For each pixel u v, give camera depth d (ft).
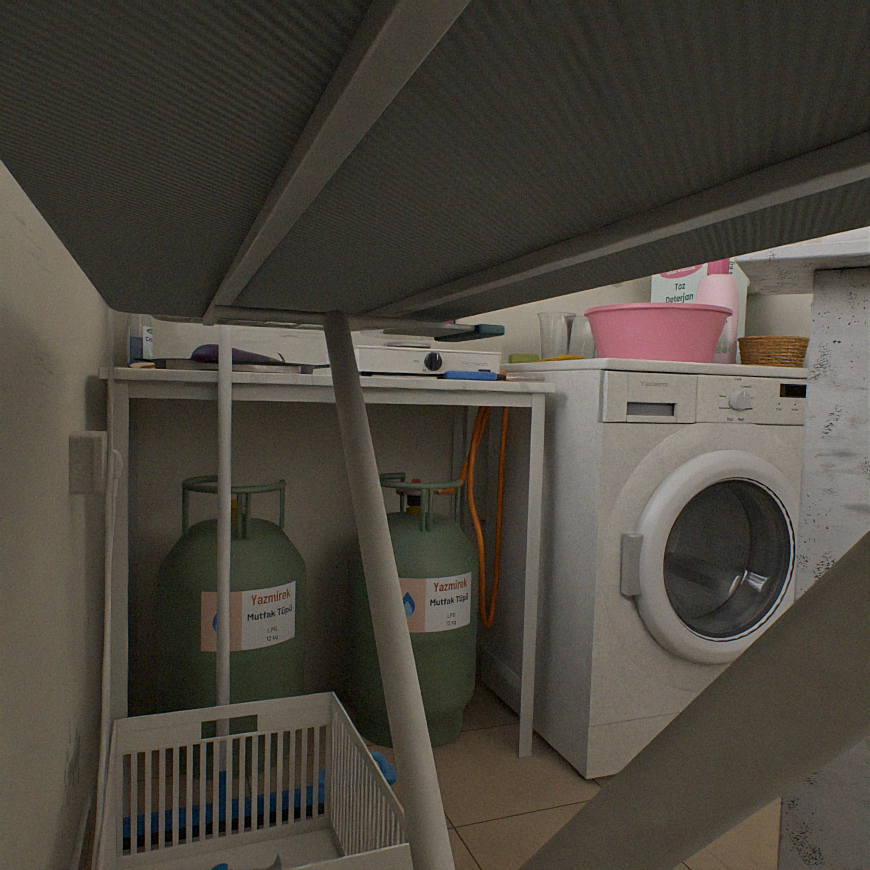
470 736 5.287
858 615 0.340
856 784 2.108
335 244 1.277
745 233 1.102
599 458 4.521
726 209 0.846
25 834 2.261
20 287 2.133
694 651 4.705
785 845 2.211
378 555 1.534
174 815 3.783
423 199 0.962
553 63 0.558
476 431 5.470
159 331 5.312
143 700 5.451
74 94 0.645
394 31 0.450
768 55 0.535
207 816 4.016
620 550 4.600
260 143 0.760
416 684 1.394
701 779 0.444
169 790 4.468
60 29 0.527
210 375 4.054
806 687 0.371
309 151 0.685
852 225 1.034
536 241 1.203
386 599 1.477
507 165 0.809
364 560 1.546
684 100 0.620
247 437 5.589
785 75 0.567
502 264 1.404
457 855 3.921
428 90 0.614
